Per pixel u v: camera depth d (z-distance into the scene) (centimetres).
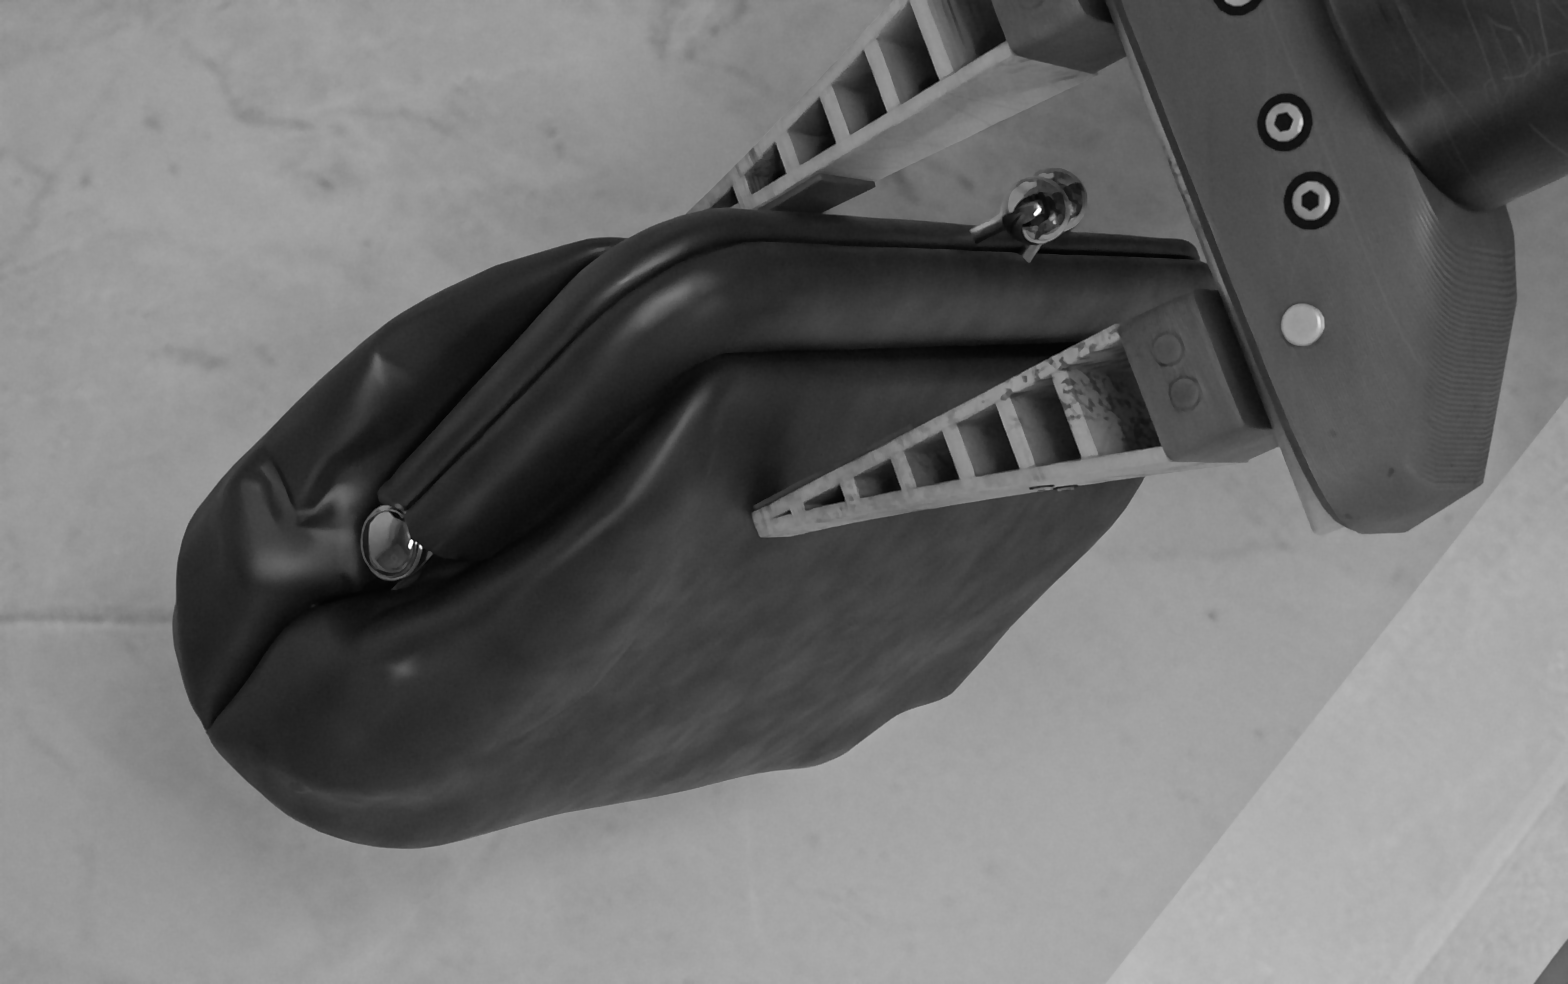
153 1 75.2
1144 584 71.9
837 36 75.8
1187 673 71.3
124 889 68.4
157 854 68.7
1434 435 41.4
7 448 71.4
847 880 69.4
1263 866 70.1
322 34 75.1
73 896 68.3
